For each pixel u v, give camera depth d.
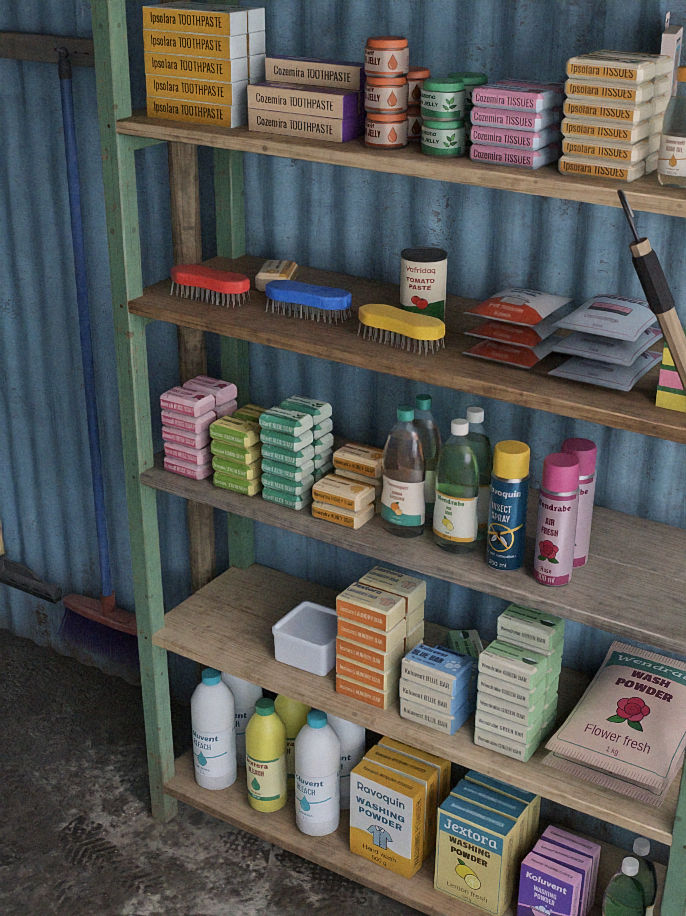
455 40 2.030
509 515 1.934
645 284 1.531
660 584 1.949
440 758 2.371
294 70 1.915
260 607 2.521
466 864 2.258
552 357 1.921
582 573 1.978
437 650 2.177
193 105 1.980
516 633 2.085
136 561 2.374
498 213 2.095
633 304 1.809
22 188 2.671
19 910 2.403
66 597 2.913
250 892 2.453
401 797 2.283
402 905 2.426
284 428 2.100
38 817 2.638
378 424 2.383
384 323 1.946
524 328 1.859
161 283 2.234
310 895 2.448
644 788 1.990
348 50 2.130
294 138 1.890
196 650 2.384
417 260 1.994
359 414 2.405
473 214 2.121
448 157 1.776
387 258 2.240
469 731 2.170
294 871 2.506
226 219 2.342
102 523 2.755
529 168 1.714
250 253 2.401
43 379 2.853
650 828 1.956
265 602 2.538
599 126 1.637
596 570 1.986
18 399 2.920
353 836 2.396
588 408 1.752
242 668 2.333
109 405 2.756
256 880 2.483
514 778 2.068
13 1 2.497
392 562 2.041
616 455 2.136
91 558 2.982
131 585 2.942
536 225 2.070
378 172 2.190
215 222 2.418
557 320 1.908
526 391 1.799
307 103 1.868
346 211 2.249
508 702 2.067
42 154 2.602
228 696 2.502
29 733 2.891
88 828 2.611
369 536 2.080
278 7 2.174
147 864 2.519
